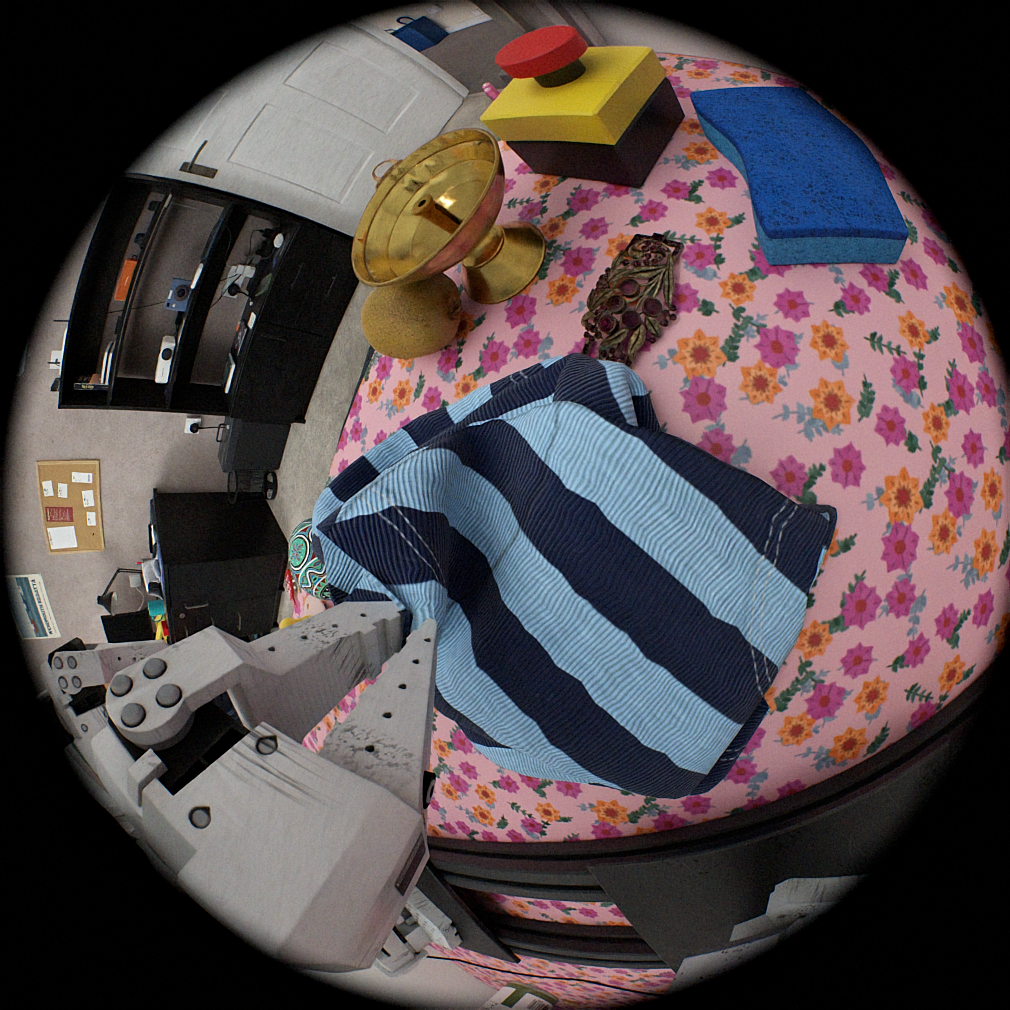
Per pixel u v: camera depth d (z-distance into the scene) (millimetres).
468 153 122
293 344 1414
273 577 1797
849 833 58
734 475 99
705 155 111
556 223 158
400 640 111
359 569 146
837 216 68
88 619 1301
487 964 217
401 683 81
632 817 143
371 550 117
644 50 68
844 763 90
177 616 1378
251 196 905
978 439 61
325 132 906
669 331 134
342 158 1054
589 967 146
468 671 136
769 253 99
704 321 126
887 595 89
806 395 107
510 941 153
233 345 1416
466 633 149
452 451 137
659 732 108
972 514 65
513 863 155
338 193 1170
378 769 56
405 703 75
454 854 186
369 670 100
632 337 136
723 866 85
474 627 147
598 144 110
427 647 96
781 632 103
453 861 176
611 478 111
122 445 1216
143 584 1645
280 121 729
